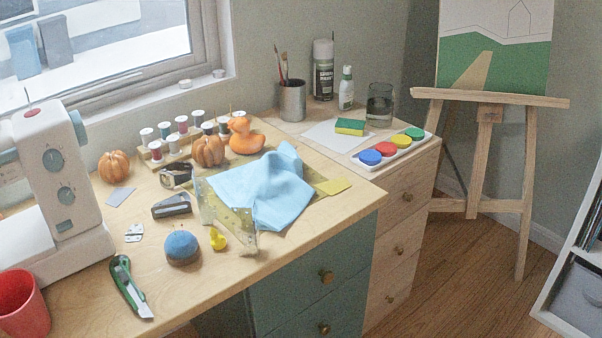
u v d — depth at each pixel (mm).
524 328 1369
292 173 898
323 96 1309
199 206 781
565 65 1387
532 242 1771
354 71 1510
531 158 1365
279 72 1170
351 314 1064
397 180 1036
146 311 609
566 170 1540
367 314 1285
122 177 933
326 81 1282
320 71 1264
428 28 1710
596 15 1205
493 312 1454
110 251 709
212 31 1147
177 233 714
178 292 658
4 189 841
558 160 1558
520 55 1192
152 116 1056
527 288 1538
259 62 1215
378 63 1582
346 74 1214
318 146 1083
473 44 1197
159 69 1100
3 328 492
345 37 1405
